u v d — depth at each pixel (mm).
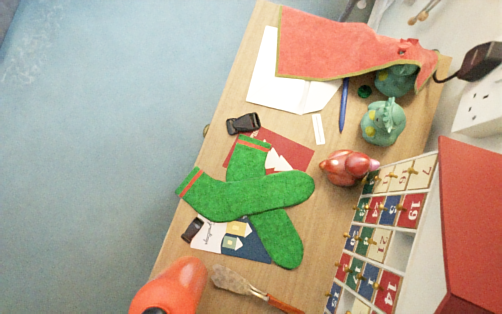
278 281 569
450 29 744
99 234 1332
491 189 363
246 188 582
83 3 1502
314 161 606
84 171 1375
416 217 392
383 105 542
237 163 595
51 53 1460
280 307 545
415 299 349
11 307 1287
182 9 1508
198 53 1474
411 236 429
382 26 1336
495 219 341
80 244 1325
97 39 1476
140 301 369
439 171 370
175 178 1375
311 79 627
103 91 1435
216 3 1516
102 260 1316
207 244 576
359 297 456
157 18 1498
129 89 1439
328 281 570
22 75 1440
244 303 562
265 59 634
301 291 567
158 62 1463
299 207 591
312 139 613
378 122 543
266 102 620
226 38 1488
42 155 1384
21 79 1437
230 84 629
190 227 573
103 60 1460
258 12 656
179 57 1469
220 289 565
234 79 631
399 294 375
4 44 1461
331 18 1512
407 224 405
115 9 1501
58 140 1395
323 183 599
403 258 424
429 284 337
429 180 397
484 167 379
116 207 1351
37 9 1492
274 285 568
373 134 569
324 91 624
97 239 1329
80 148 1391
